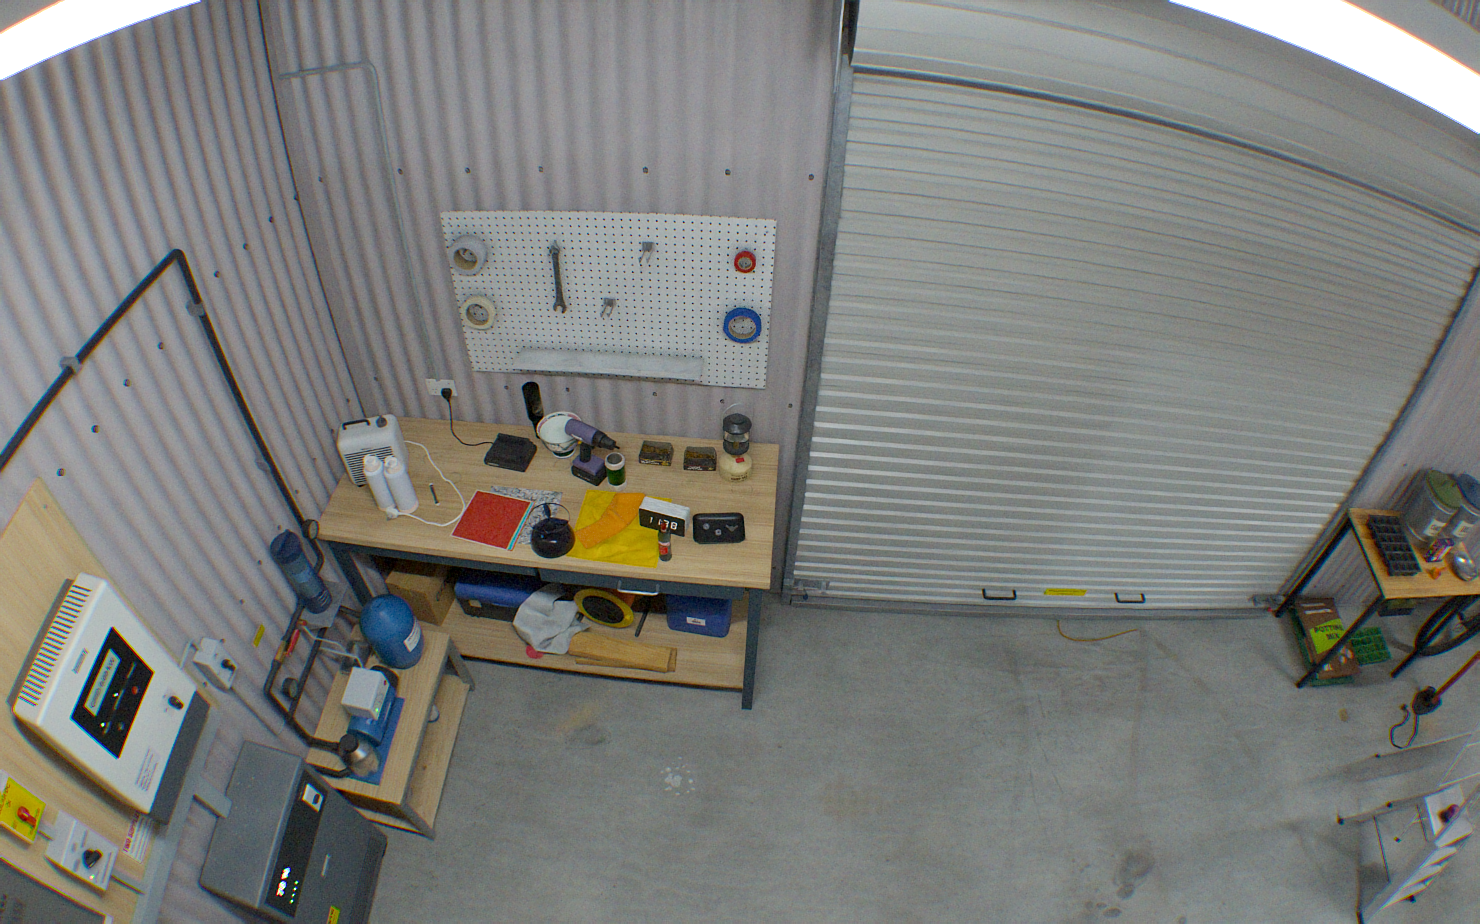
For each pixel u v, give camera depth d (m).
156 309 1.527
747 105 1.927
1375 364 2.211
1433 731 2.710
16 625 1.033
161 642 1.557
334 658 2.564
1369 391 2.309
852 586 3.274
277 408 2.170
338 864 2.045
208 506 1.824
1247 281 2.081
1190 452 2.616
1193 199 1.927
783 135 1.995
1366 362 2.213
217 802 1.683
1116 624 3.304
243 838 1.685
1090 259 2.107
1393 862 2.255
